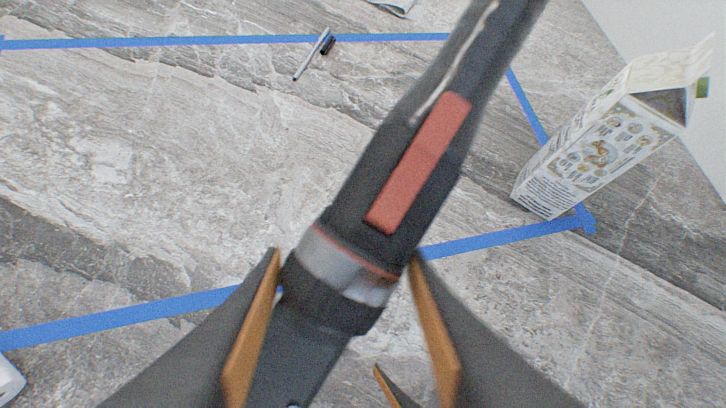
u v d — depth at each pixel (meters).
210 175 0.463
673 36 0.655
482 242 0.492
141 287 0.389
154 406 0.065
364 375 0.391
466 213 0.508
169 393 0.068
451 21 0.700
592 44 0.754
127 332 0.368
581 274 0.498
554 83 0.673
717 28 0.591
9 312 0.357
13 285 0.368
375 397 0.383
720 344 0.488
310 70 0.576
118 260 0.397
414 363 0.406
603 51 0.750
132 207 0.426
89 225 0.408
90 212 0.415
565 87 0.674
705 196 0.612
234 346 0.084
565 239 0.519
